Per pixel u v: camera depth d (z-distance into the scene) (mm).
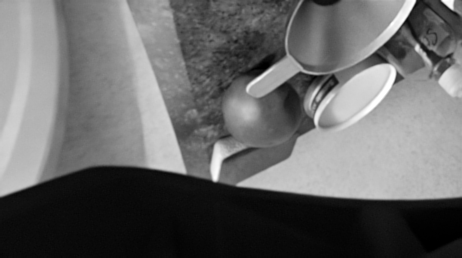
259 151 354
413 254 61
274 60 322
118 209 73
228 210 74
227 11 248
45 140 397
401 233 64
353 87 428
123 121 435
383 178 451
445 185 464
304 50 259
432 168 480
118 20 560
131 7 211
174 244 61
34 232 71
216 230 69
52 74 451
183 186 78
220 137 345
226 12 248
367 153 475
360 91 451
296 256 67
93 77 476
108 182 79
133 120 437
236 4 249
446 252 56
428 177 468
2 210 77
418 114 553
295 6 202
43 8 529
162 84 265
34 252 68
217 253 65
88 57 499
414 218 71
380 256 62
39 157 386
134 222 70
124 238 68
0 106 427
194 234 68
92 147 412
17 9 528
